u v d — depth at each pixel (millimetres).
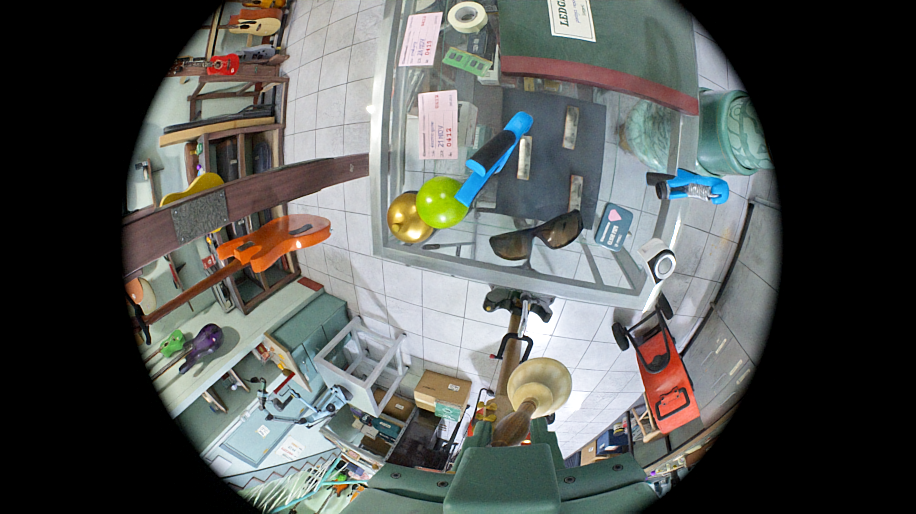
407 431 1669
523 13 200
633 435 1355
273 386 1354
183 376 648
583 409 1618
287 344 1370
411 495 51
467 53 268
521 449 58
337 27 1075
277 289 1841
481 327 1581
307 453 1585
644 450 1211
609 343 1308
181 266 1033
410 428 1705
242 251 540
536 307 874
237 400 1034
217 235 1117
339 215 1634
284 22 1034
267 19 858
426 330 1760
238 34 884
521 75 254
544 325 1421
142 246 191
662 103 189
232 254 579
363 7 970
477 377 1805
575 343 1395
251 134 1539
